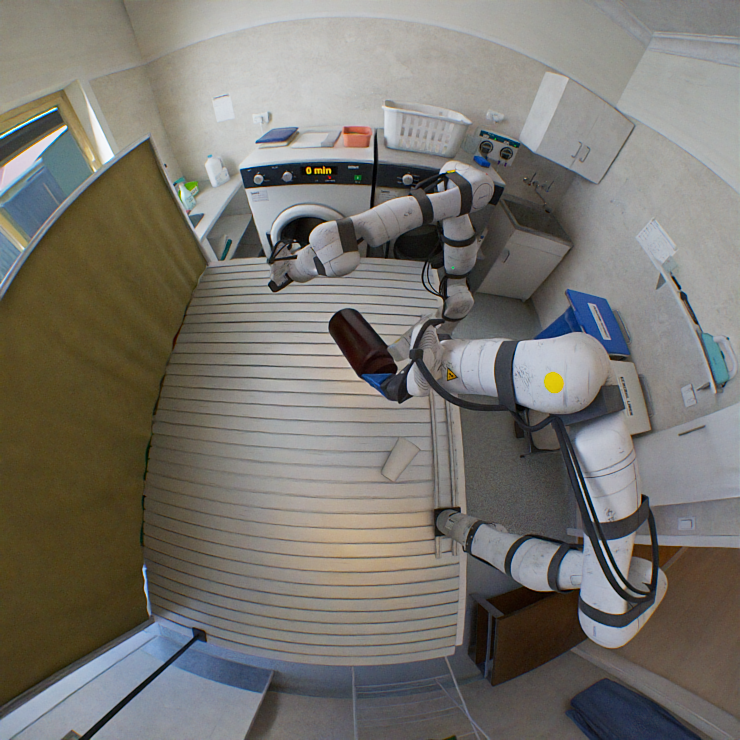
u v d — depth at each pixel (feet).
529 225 6.027
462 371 0.922
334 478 2.766
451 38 1.933
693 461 1.751
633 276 3.408
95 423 1.737
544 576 0.856
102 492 1.672
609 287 4.157
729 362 1.357
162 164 2.013
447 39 1.972
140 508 2.240
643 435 3.225
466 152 3.779
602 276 4.324
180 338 3.306
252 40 1.790
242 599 2.075
